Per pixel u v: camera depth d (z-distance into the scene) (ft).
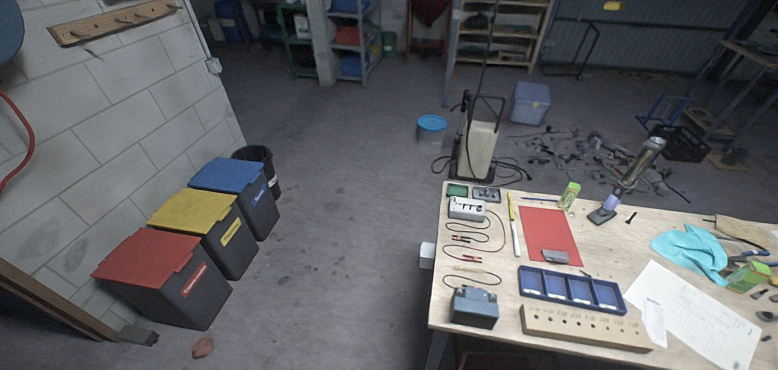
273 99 11.705
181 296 4.526
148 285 4.098
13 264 3.616
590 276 2.988
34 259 3.804
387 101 11.819
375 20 15.299
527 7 13.802
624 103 12.210
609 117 11.296
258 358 4.901
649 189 8.251
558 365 4.844
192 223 4.927
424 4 13.185
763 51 8.630
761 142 10.243
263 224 6.495
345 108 11.306
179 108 5.587
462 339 3.958
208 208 5.184
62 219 4.038
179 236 4.725
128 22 4.239
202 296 4.964
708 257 3.169
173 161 5.612
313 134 9.919
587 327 2.506
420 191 7.985
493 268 3.064
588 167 8.952
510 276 3.000
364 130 10.182
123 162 4.722
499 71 14.454
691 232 3.444
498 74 14.170
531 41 14.575
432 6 13.217
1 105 3.343
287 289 5.812
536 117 10.408
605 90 13.115
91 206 4.361
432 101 11.916
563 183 8.375
